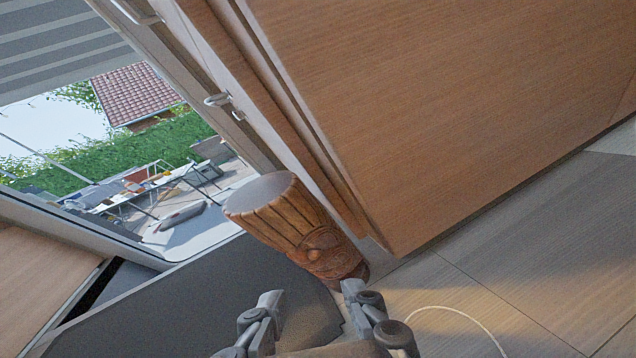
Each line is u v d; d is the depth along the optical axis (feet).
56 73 6.257
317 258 0.682
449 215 0.721
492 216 0.974
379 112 0.391
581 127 0.815
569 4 0.456
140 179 11.683
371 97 0.369
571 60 0.564
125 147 15.548
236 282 1.165
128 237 2.724
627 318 0.555
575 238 0.769
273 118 0.484
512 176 0.776
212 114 1.799
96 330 1.225
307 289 0.965
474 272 0.789
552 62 0.534
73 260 1.849
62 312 1.555
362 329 0.219
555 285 0.670
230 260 1.359
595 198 0.875
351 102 0.357
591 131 0.879
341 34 0.298
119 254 2.161
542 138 0.723
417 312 0.735
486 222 0.958
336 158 0.418
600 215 0.808
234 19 0.301
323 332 0.779
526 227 0.871
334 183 0.628
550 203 0.928
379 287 0.868
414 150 0.483
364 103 0.369
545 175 1.076
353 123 0.380
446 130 0.495
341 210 0.736
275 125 0.494
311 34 0.283
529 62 0.497
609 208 0.820
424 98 0.419
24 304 1.419
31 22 4.363
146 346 1.001
